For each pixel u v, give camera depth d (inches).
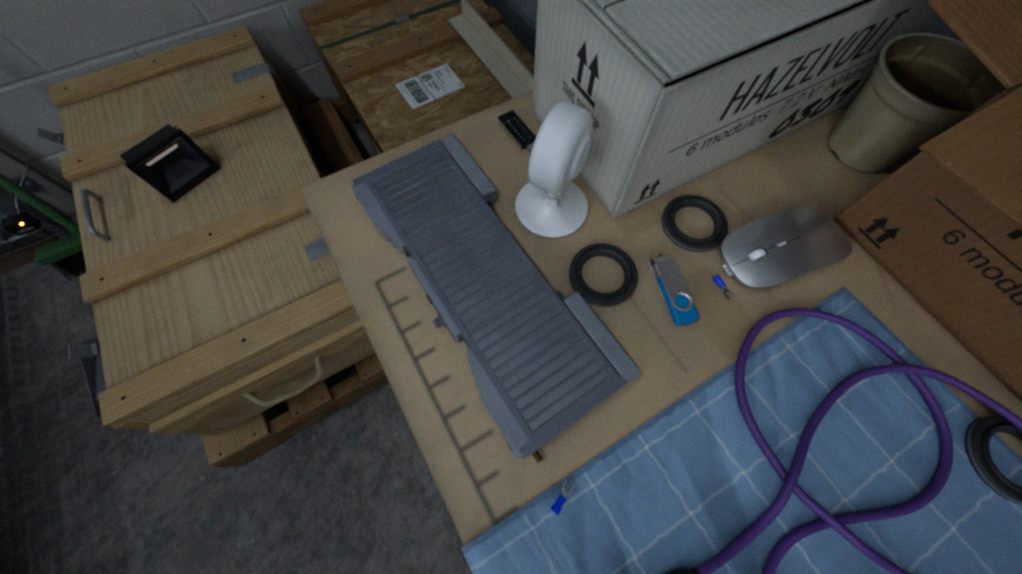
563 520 10.36
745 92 11.30
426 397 11.62
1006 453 11.14
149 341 29.92
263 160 37.02
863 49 12.86
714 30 9.82
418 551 38.58
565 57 12.40
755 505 10.53
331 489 40.67
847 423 11.41
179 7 43.03
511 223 14.09
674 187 14.56
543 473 10.83
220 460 37.54
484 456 10.99
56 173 49.29
